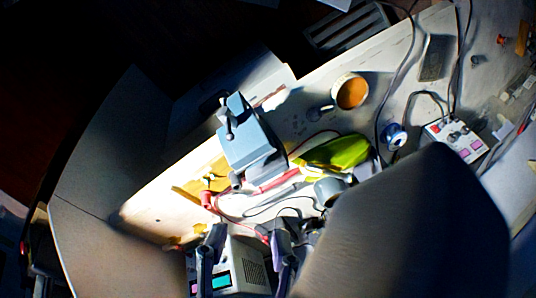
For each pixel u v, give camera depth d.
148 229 0.439
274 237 0.155
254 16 0.827
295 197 0.481
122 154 0.557
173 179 0.359
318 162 0.345
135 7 0.667
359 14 0.809
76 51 0.531
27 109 0.312
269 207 0.485
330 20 0.830
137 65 0.846
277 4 0.792
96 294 0.286
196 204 0.408
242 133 0.261
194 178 0.351
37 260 0.296
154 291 0.412
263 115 0.309
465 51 0.284
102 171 0.462
